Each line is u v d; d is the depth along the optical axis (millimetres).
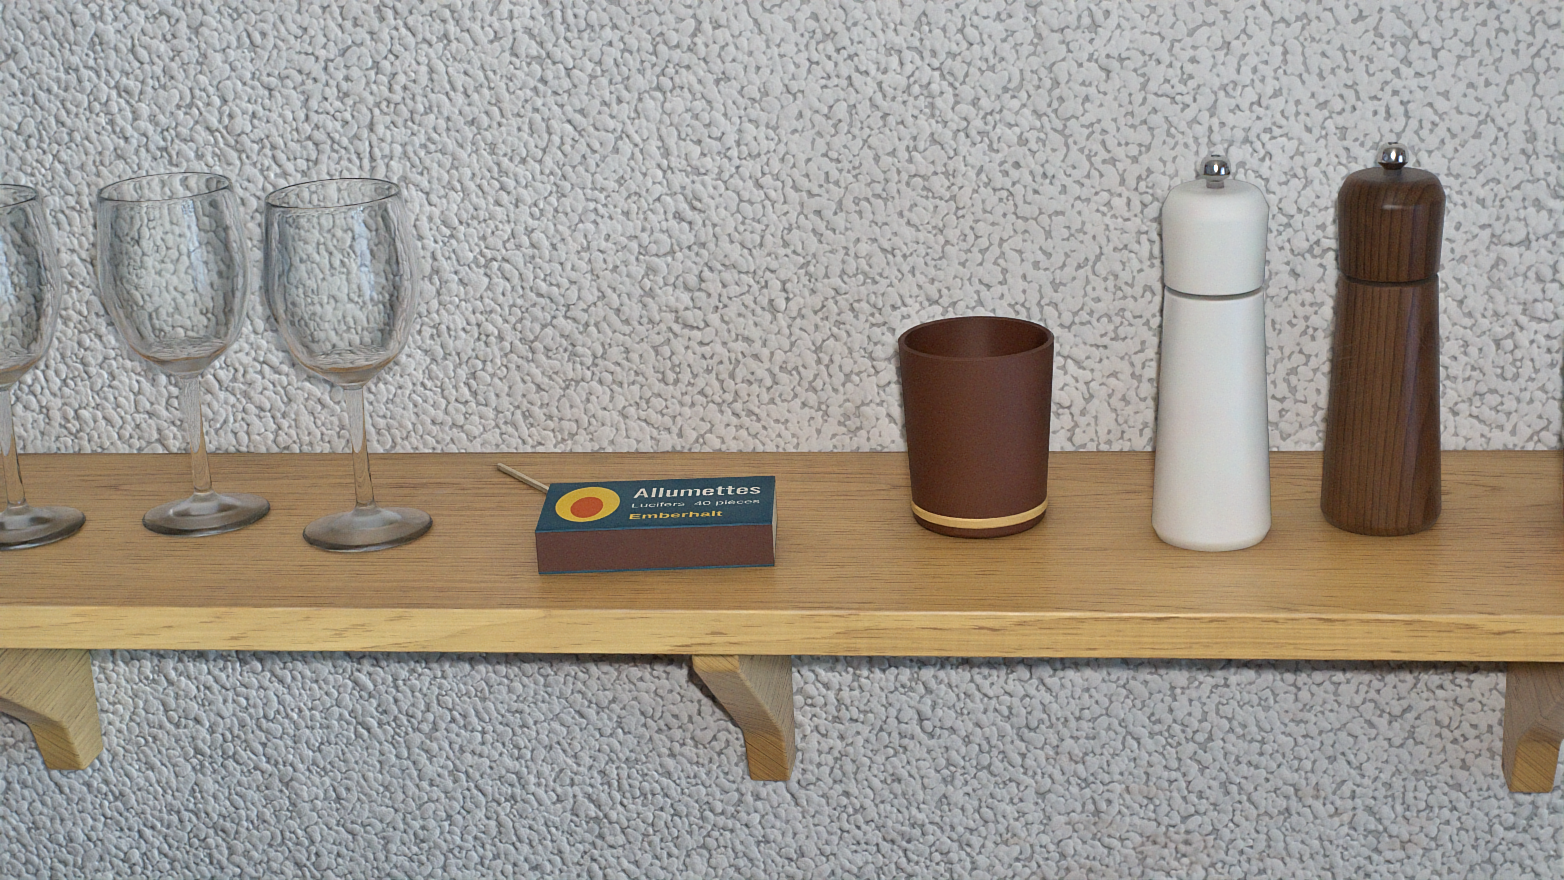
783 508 1212
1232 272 1092
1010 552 1142
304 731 1387
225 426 1332
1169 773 1331
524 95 1252
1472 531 1141
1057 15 1206
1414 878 1333
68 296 1319
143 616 1126
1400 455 1127
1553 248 1214
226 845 1418
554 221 1272
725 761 1361
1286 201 1222
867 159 1241
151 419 1336
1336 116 1206
